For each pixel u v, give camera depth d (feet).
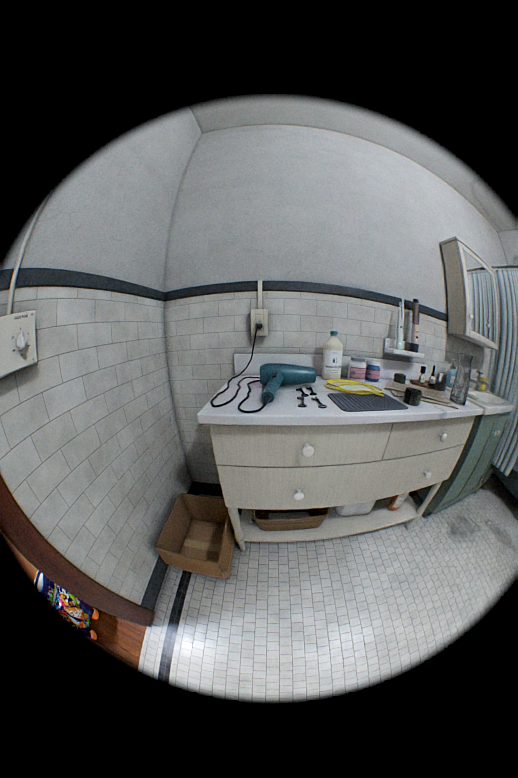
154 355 2.375
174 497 2.761
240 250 2.218
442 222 1.543
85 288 0.907
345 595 1.581
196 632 0.898
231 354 2.748
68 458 0.868
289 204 1.894
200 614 1.240
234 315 2.549
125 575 1.005
